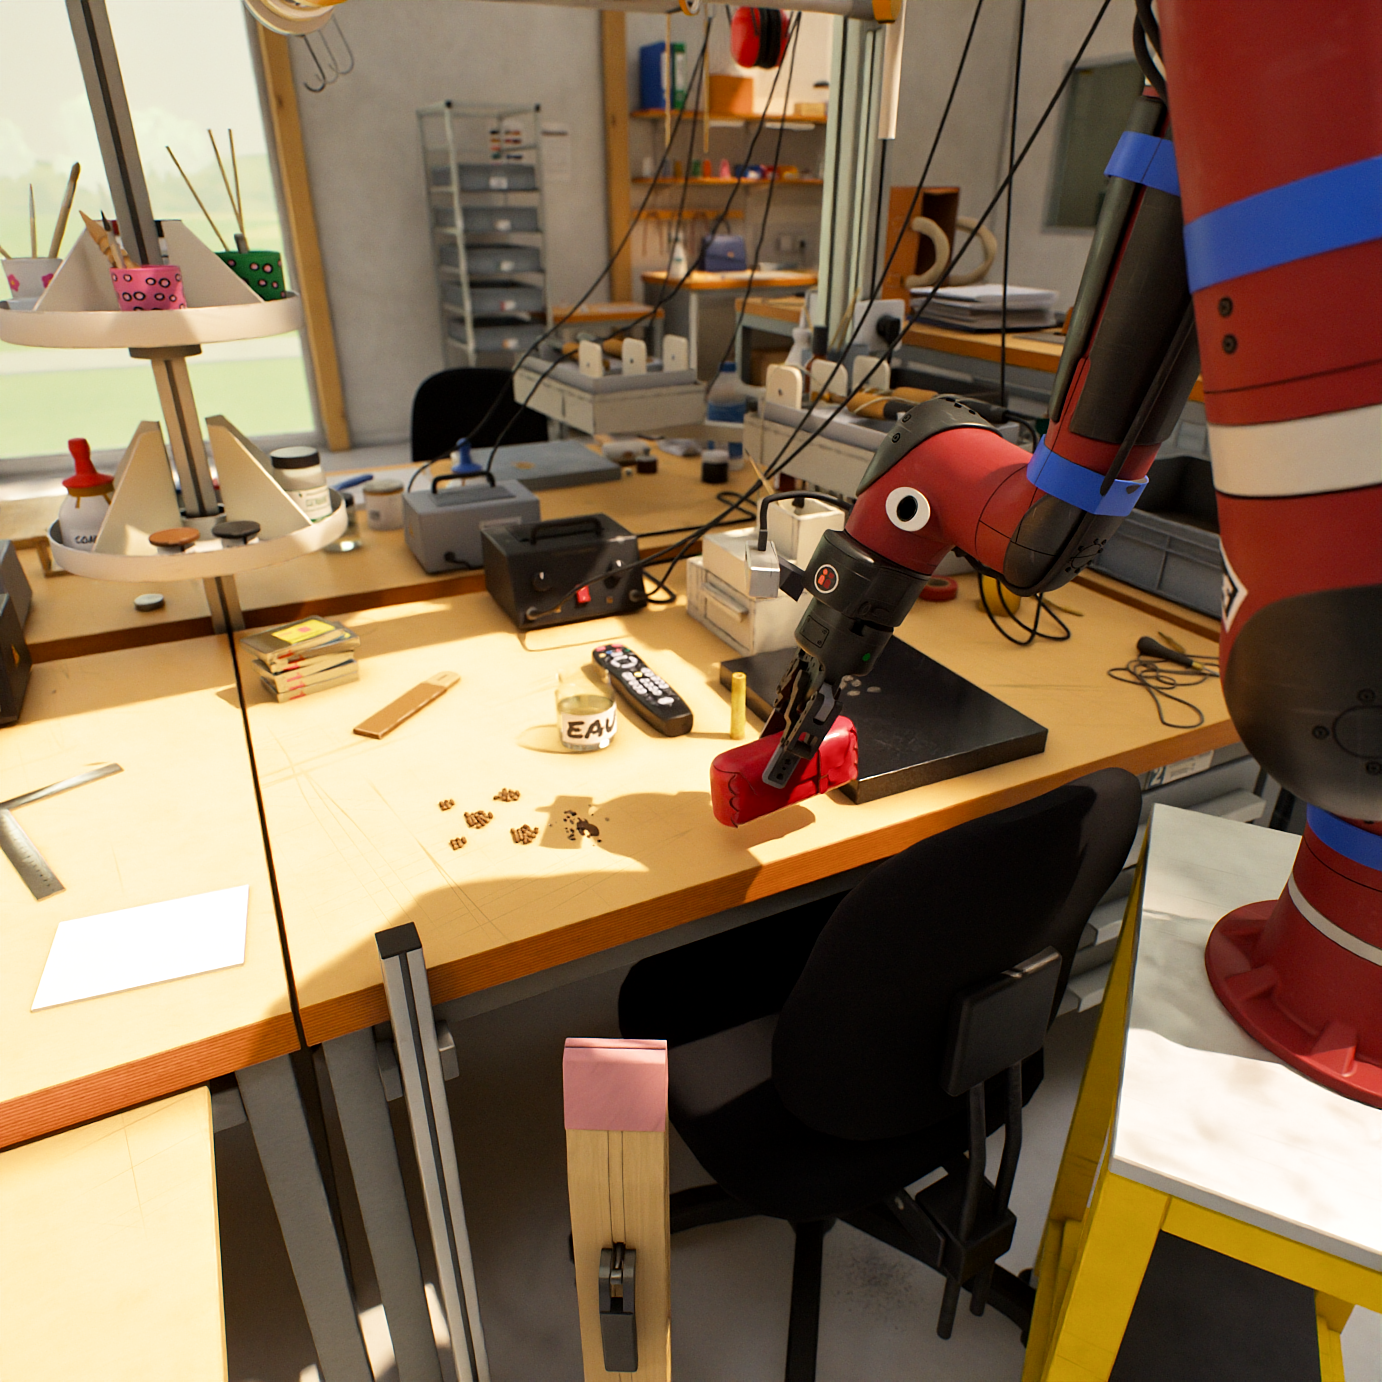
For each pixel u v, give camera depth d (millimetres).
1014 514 672
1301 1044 661
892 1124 900
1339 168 357
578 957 841
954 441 729
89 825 951
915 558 775
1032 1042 904
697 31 5635
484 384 2696
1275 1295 980
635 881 874
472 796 998
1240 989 702
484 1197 1423
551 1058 1653
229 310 1120
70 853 911
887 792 995
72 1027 719
